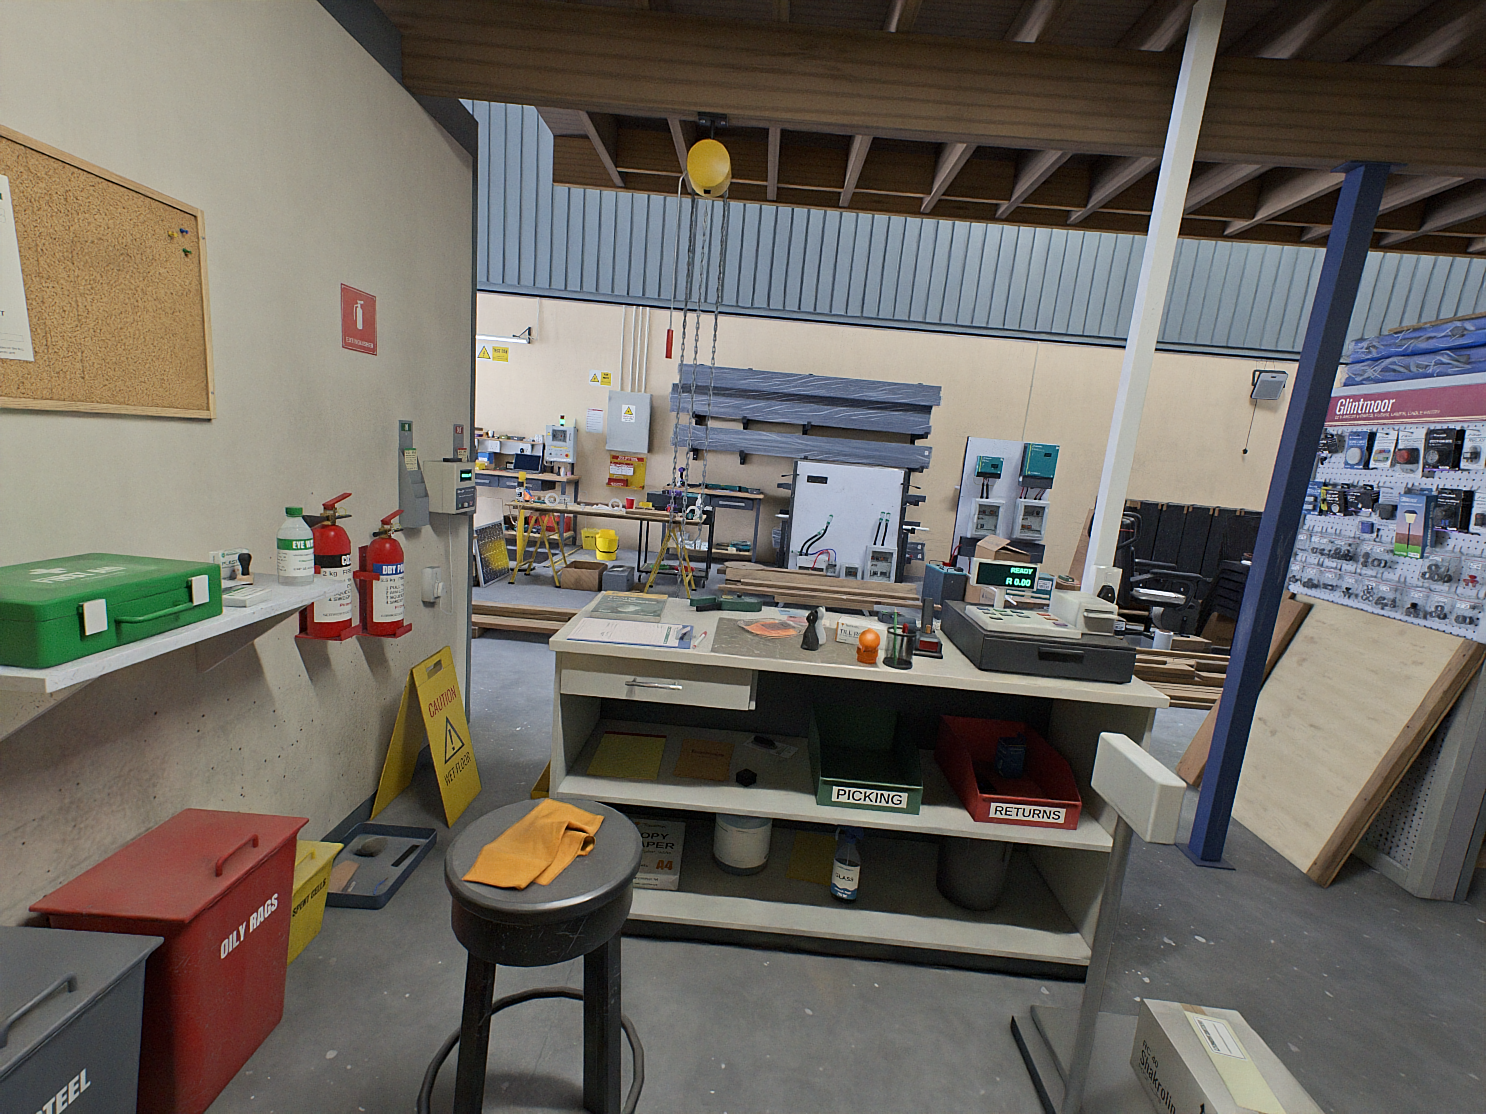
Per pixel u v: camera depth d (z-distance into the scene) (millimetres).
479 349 8366
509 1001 1449
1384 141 2253
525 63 2273
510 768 2937
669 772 2082
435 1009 1725
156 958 1321
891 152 3544
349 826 2374
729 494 7964
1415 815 2685
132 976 1200
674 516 6104
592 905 1095
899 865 2326
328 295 2013
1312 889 2607
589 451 8553
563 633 1857
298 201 1860
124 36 1359
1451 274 7962
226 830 1557
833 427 8142
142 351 1430
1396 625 2773
